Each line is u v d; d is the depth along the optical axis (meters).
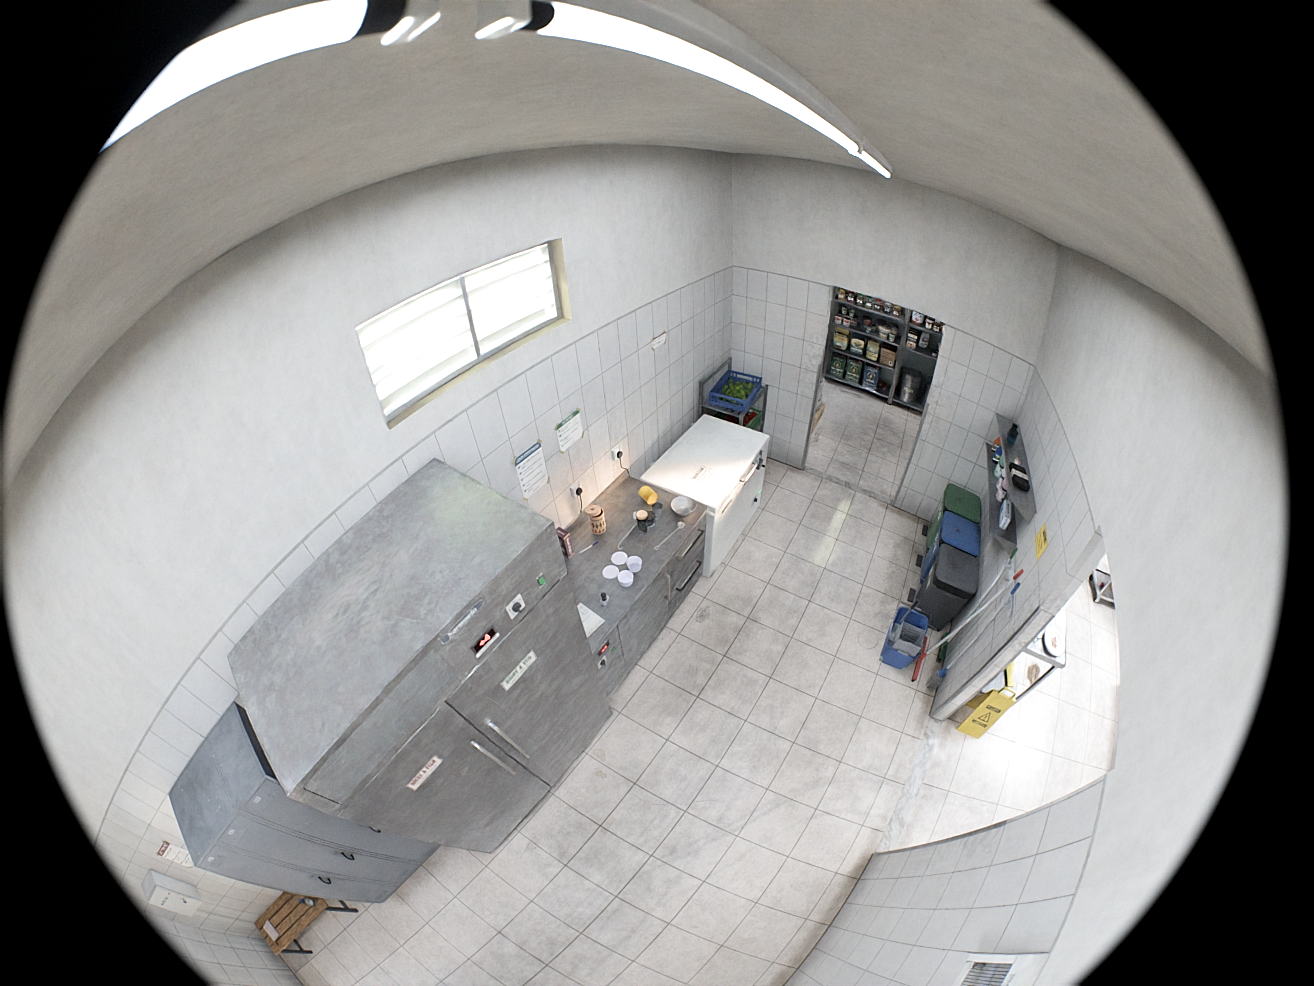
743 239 3.464
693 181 2.673
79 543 0.348
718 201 3.065
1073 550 1.346
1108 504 1.058
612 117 0.887
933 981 0.407
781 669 3.123
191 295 0.623
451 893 1.828
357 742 1.001
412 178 1.167
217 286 0.709
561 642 1.885
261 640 1.138
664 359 3.340
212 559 1.002
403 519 1.584
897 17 0.098
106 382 0.389
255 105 0.098
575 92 0.521
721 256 3.468
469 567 1.399
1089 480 1.297
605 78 0.441
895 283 2.902
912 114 0.389
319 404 1.303
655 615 3.086
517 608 1.501
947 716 2.476
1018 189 0.608
